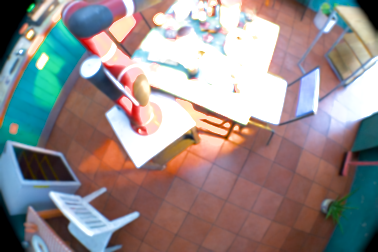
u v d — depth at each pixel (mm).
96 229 918
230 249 1470
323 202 1458
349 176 1496
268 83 1283
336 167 1538
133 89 736
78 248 1530
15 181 864
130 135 1067
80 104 1887
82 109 1870
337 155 1563
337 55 1740
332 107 1674
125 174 1685
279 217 1499
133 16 1213
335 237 1287
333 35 1884
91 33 395
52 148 1805
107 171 1702
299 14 1981
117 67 735
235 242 1483
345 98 1682
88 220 977
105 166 1714
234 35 908
